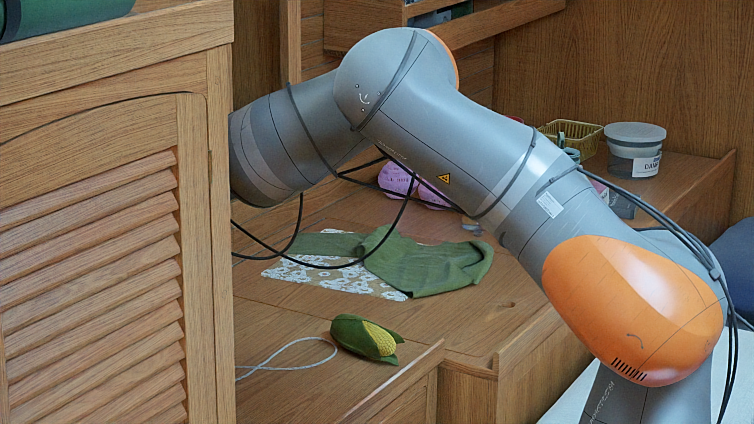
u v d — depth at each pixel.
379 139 1.517
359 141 1.650
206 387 1.575
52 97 1.255
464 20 2.942
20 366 1.292
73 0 1.397
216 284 1.555
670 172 3.262
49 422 1.346
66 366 1.353
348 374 2.094
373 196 3.048
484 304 2.430
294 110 1.619
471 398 2.199
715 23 3.291
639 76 3.435
